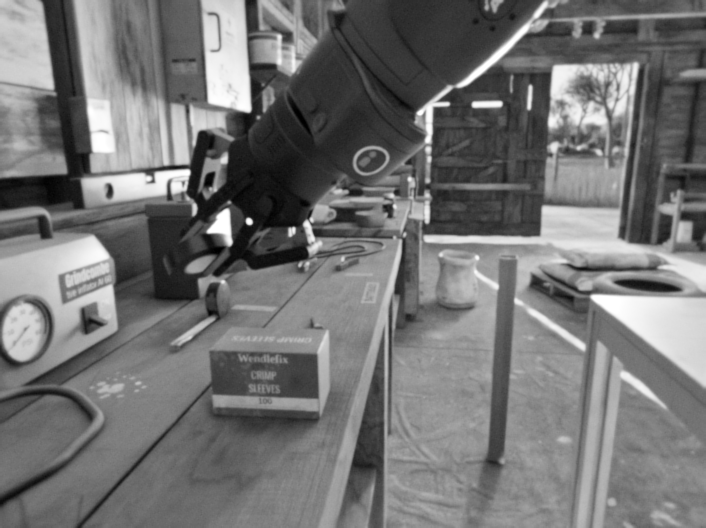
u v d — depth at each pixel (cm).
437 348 291.9
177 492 35.3
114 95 108.8
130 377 53.5
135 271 97.8
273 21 238.6
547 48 577.5
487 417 216.0
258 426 43.7
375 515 145.1
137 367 56.0
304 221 38.4
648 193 597.9
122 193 95.8
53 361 54.8
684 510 159.2
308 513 33.1
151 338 64.8
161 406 47.3
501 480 174.5
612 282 319.9
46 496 35.0
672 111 582.6
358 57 29.8
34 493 35.3
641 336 56.3
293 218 38.2
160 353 59.9
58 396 49.5
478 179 634.2
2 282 48.3
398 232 181.8
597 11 451.7
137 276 98.0
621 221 621.5
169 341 63.7
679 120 583.5
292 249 39.0
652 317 62.5
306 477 36.8
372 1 28.6
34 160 87.0
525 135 616.5
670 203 590.3
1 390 48.3
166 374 54.2
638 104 591.1
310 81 31.5
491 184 625.6
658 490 168.6
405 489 170.3
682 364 48.8
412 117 30.5
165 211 78.5
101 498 34.8
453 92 616.7
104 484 36.2
